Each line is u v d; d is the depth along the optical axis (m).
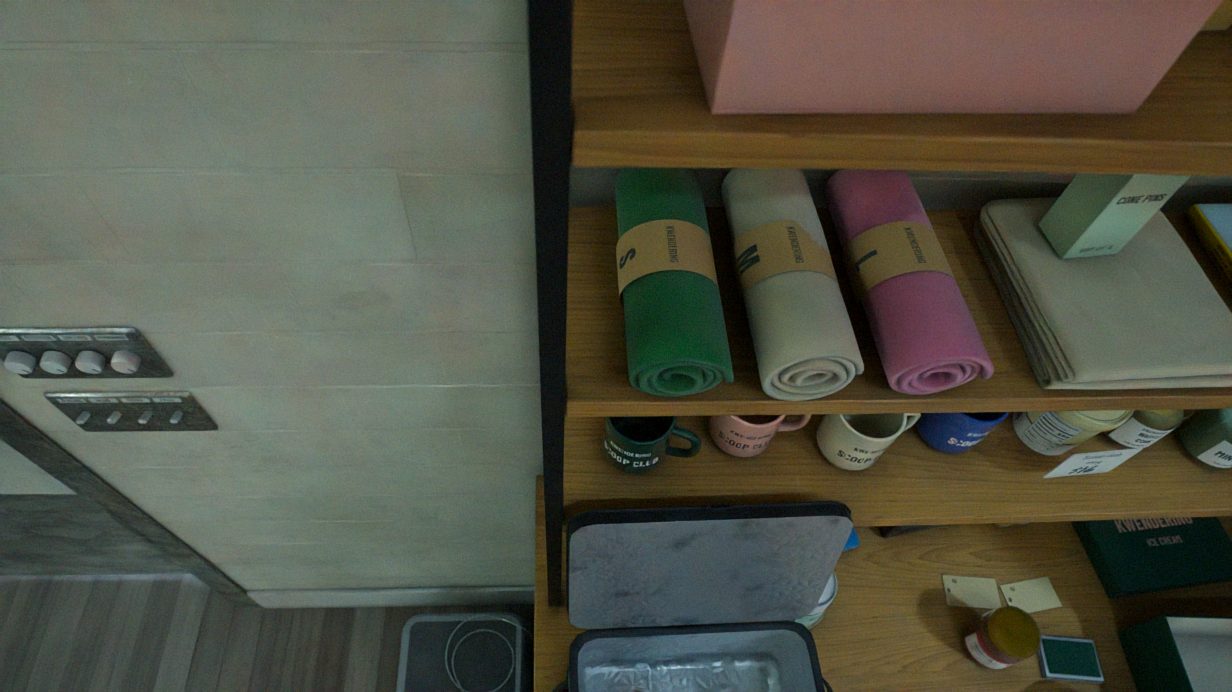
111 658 1.886
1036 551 1.224
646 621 0.946
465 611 1.995
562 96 0.347
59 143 0.656
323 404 1.074
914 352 0.565
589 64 0.395
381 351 0.961
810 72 0.357
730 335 0.640
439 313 0.896
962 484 0.885
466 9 0.564
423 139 0.670
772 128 0.371
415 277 0.836
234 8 0.556
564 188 0.397
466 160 0.693
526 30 0.581
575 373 0.612
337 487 1.332
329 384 1.029
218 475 1.272
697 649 1.049
